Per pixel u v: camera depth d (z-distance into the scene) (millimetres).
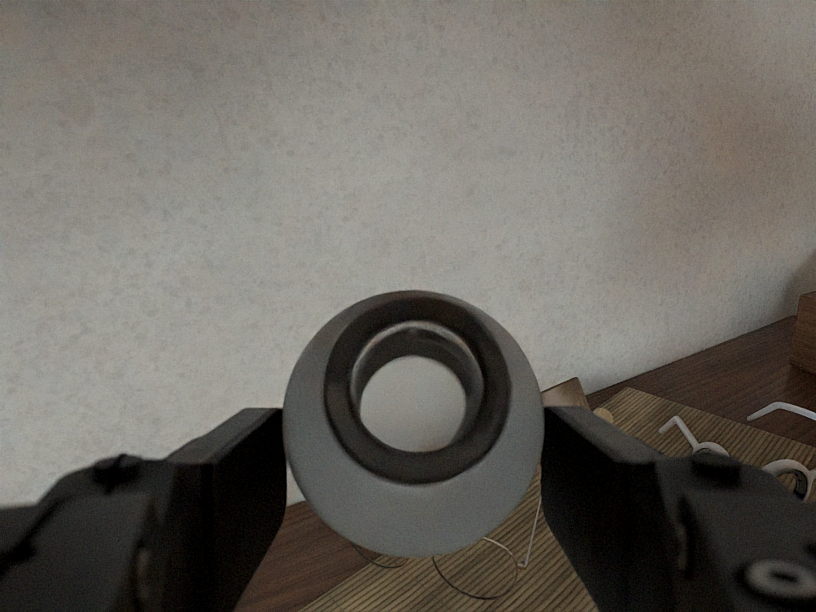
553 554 361
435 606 327
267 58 351
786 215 701
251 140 359
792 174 685
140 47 316
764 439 469
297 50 359
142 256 344
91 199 322
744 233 662
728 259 658
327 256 405
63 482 54
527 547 369
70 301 330
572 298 541
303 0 353
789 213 703
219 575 65
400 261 436
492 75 436
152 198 339
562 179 497
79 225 323
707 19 541
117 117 319
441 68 413
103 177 323
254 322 390
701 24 539
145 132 328
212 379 385
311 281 403
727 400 546
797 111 658
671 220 587
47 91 299
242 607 339
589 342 569
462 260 465
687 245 611
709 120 579
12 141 297
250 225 372
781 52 615
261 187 369
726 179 618
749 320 716
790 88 640
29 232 311
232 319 382
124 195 331
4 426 328
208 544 64
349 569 365
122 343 350
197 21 327
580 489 77
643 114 528
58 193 313
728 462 54
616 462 63
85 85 307
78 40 300
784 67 624
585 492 74
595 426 80
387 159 409
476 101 434
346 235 408
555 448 90
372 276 427
